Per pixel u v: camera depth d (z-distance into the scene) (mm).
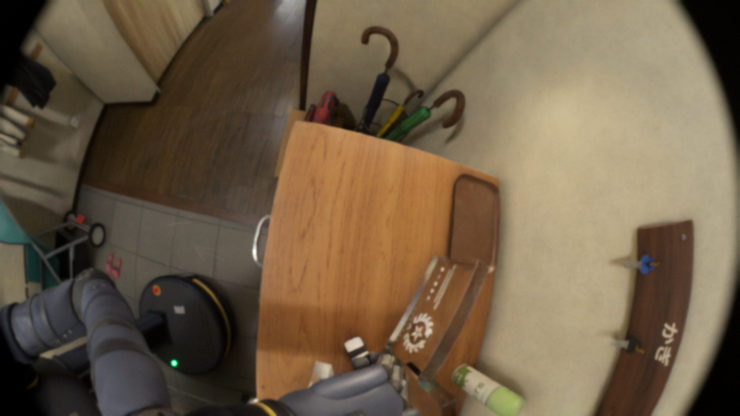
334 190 344
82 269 562
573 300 227
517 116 402
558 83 278
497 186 441
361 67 784
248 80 1196
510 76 415
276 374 279
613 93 161
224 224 1074
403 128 772
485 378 298
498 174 458
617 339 126
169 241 962
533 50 326
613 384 92
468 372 334
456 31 524
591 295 197
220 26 1165
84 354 166
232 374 950
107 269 743
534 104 349
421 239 372
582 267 226
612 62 143
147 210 931
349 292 330
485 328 391
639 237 128
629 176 155
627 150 155
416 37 591
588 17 150
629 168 154
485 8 400
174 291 733
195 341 724
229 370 950
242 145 1148
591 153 225
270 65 1246
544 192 326
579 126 245
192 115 1070
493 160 478
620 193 172
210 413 67
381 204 361
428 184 390
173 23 798
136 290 838
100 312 90
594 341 163
